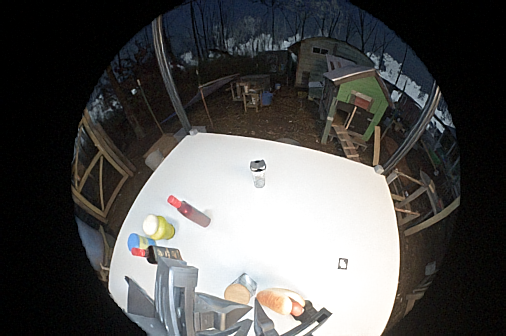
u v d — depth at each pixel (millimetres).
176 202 216
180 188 424
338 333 117
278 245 315
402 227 966
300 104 3098
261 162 356
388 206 365
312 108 2958
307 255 294
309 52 3258
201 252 292
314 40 2694
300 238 326
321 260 282
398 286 495
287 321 176
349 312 161
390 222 322
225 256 292
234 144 580
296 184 440
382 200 386
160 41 161
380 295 163
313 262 280
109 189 1277
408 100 3733
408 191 1314
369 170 489
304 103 3168
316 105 3146
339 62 1888
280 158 519
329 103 1724
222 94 3977
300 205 390
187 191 417
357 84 1098
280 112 2648
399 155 339
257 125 2244
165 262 51
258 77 3059
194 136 647
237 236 329
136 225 305
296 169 483
